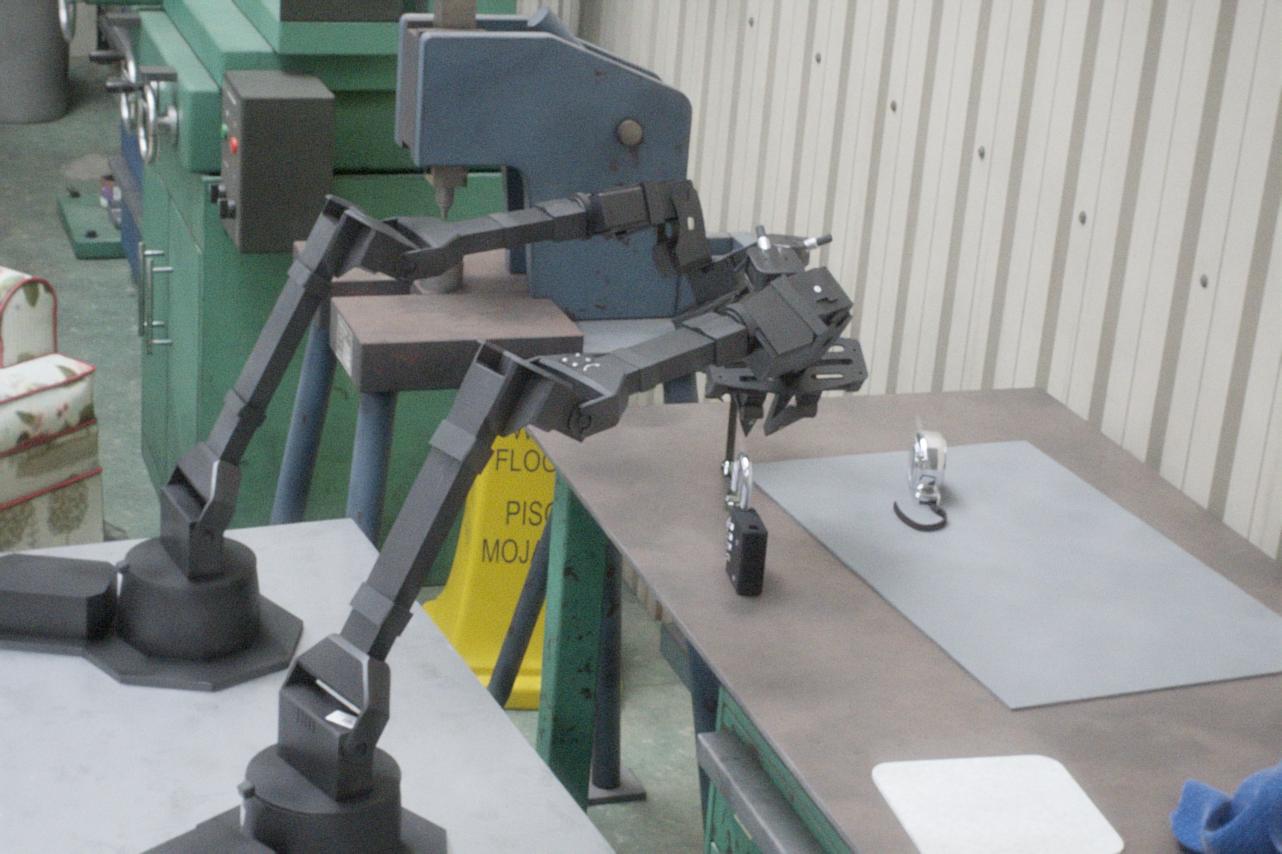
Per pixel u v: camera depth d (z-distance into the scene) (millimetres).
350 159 3795
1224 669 2042
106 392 4833
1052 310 2727
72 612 2219
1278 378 2304
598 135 2775
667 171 2820
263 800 1845
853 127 3197
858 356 2184
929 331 3009
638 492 2317
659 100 2785
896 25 3060
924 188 3005
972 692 1971
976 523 2302
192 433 3914
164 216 4099
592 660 2537
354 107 3767
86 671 2192
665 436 2463
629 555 2176
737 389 2152
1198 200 2436
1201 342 2425
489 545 3660
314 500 3964
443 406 3979
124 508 4301
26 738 2069
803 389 2151
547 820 2008
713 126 3679
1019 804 1794
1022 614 2115
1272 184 2309
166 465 4214
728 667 1979
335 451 3944
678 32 3808
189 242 3853
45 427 3726
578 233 2286
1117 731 1926
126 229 5418
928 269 3007
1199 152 2420
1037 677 2000
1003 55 2794
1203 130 2412
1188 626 2119
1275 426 2309
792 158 3396
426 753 2099
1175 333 2486
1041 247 2729
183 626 2195
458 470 1850
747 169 3556
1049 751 1885
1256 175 2321
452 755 2099
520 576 3679
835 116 3252
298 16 3574
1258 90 2312
